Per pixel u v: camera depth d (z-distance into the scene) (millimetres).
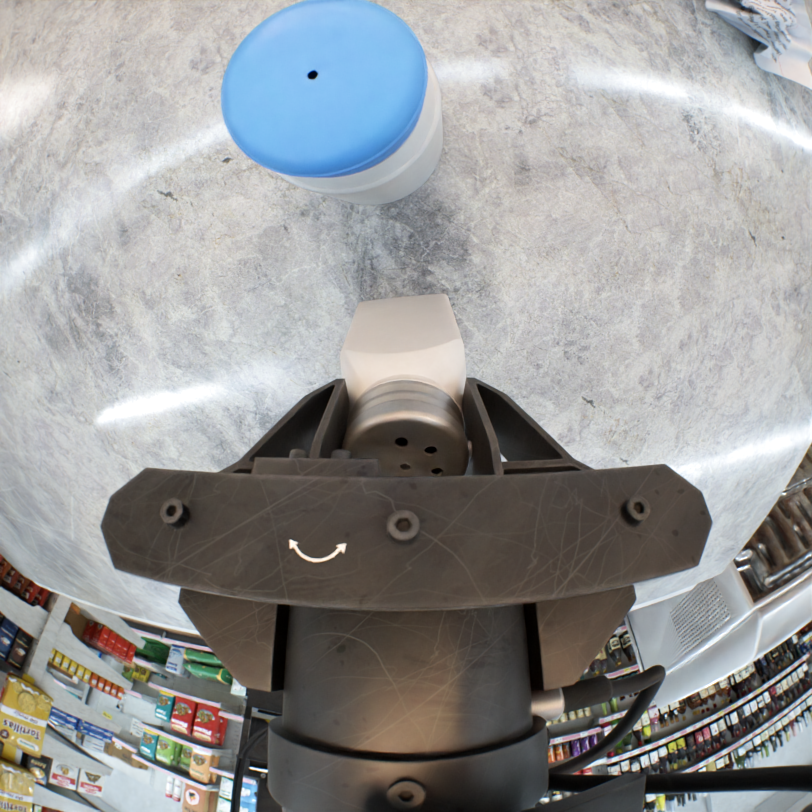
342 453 63
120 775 1611
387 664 51
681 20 69
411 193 145
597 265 162
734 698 1586
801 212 119
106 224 138
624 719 68
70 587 487
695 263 155
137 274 158
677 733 1498
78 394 204
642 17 76
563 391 208
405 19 94
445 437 103
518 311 179
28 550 415
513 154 133
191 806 1349
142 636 2875
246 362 195
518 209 148
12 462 257
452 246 160
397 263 165
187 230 148
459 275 168
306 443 118
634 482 54
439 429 101
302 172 54
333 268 166
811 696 1000
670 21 72
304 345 190
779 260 143
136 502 52
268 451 102
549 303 176
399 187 99
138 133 112
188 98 107
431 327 137
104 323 173
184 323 178
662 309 174
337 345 190
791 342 178
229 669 60
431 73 59
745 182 120
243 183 138
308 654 56
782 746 834
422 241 159
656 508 51
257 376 200
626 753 1544
